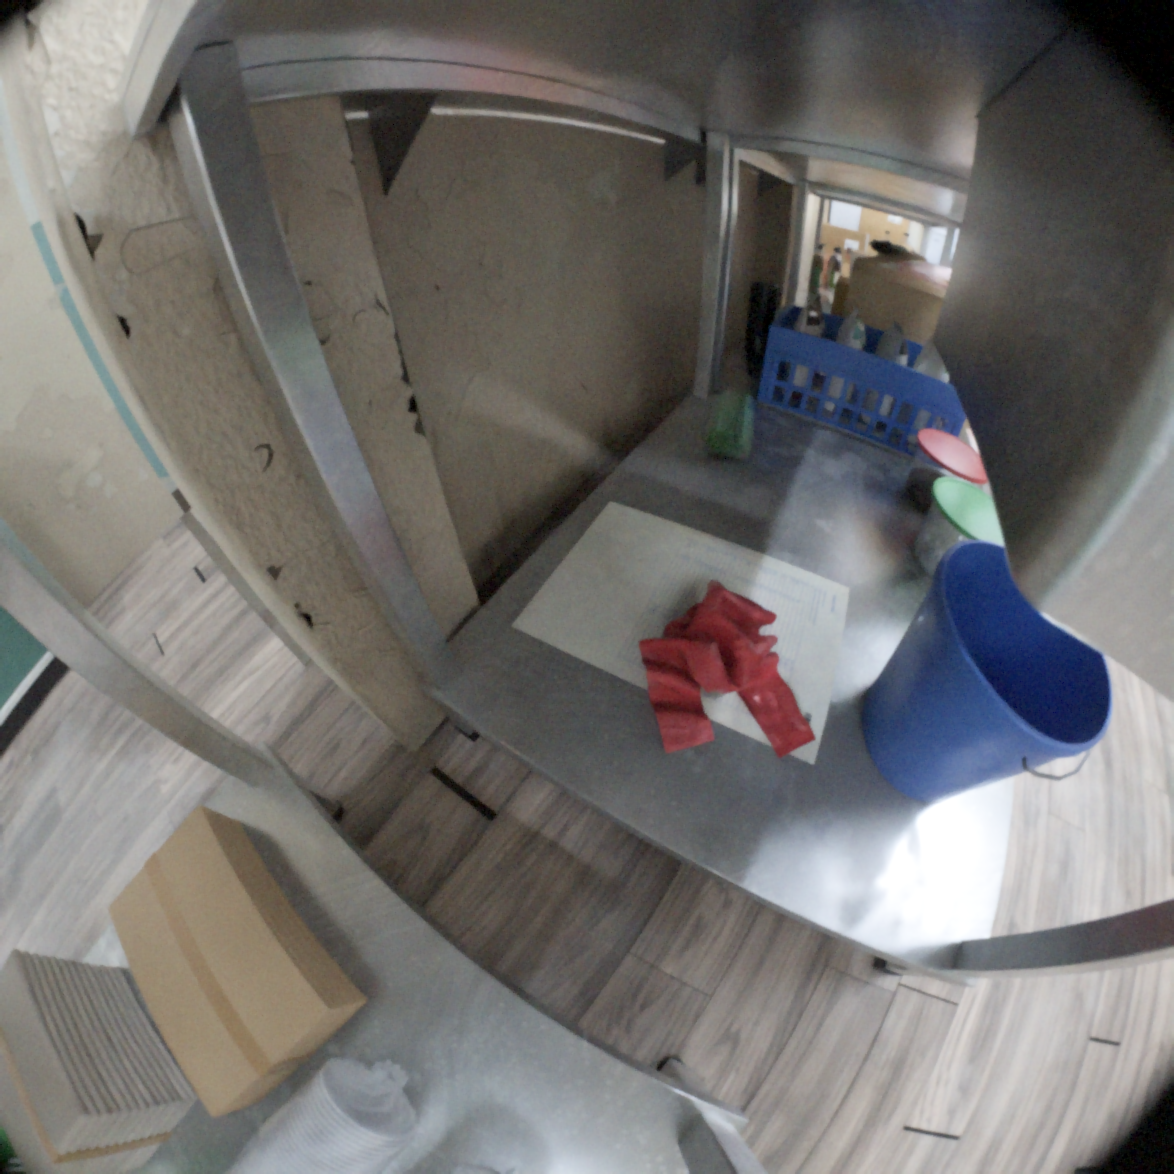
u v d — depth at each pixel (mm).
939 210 793
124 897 267
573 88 291
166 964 231
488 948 462
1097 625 80
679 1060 337
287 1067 208
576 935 467
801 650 513
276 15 68
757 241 1497
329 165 206
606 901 493
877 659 488
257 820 400
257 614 887
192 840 318
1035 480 100
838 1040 311
